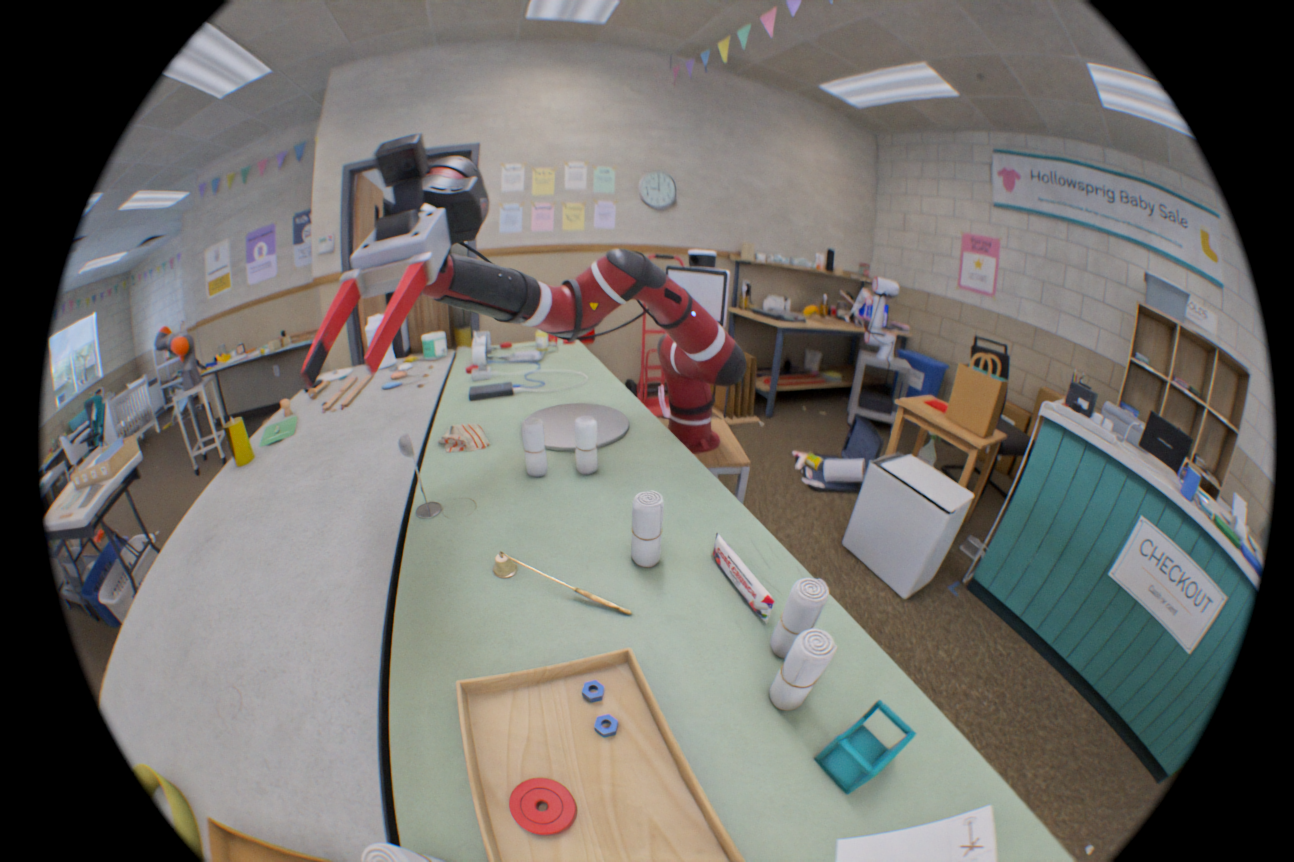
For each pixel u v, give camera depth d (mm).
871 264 3680
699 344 868
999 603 1185
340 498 632
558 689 367
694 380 1189
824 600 372
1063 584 869
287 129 1610
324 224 1768
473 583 501
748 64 2094
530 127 2073
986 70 996
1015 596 1089
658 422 1030
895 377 3280
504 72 1767
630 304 2989
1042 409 962
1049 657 877
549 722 329
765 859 197
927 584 1428
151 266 1803
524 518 646
